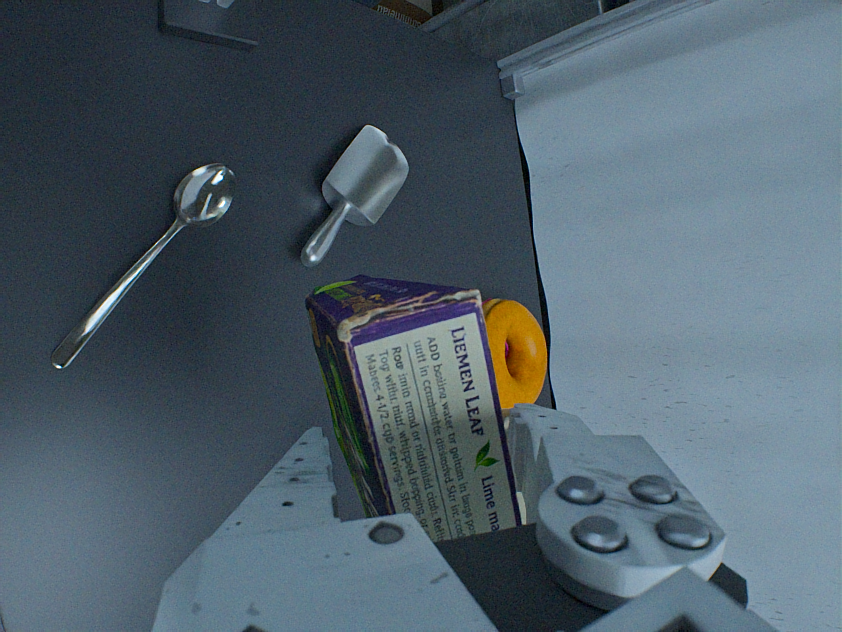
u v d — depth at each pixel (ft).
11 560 0.632
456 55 1.502
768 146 1.220
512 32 1.812
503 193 1.622
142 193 0.822
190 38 0.889
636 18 1.322
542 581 0.187
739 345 1.333
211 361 0.895
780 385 1.247
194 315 0.878
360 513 1.111
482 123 1.570
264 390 0.967
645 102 1.418
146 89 0.831
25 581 0.641
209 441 0.879
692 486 1.464
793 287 1.226
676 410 1.473
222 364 0.909
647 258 1.483
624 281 1.555
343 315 0.313
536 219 1.733
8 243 0.669
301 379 1.030
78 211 0.745
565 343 1.728
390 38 1.294
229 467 0.902
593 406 1.668
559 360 1.728
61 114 0.728
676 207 1.400
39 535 0.665
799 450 1.233
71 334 0.723
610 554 0.165
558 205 1.675
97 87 0.770
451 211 1.421
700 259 1.377
